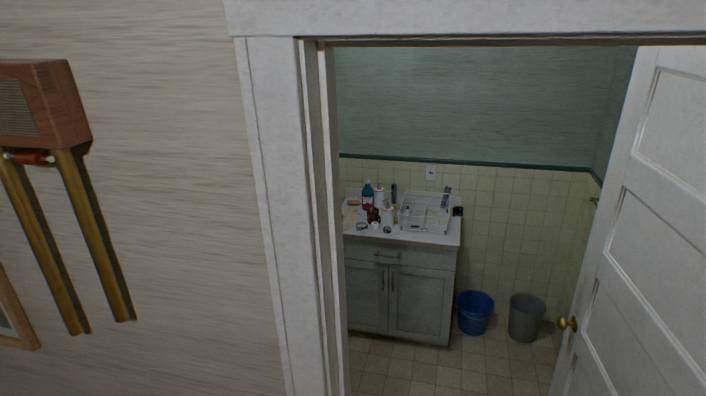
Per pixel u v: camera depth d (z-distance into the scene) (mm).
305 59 483
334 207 616
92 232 649
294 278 611
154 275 710
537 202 2524
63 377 939
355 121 2593
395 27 426
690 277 936
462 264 2847
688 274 943
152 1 496
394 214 2578
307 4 437
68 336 860
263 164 538
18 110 549
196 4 484
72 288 784
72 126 574
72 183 609
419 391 2366
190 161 585
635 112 1176
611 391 1259
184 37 506
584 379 1473
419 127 2509
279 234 582
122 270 725
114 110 579
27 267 790
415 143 2559
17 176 650
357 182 2770
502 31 403
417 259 2350
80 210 628
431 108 2441
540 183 2468
